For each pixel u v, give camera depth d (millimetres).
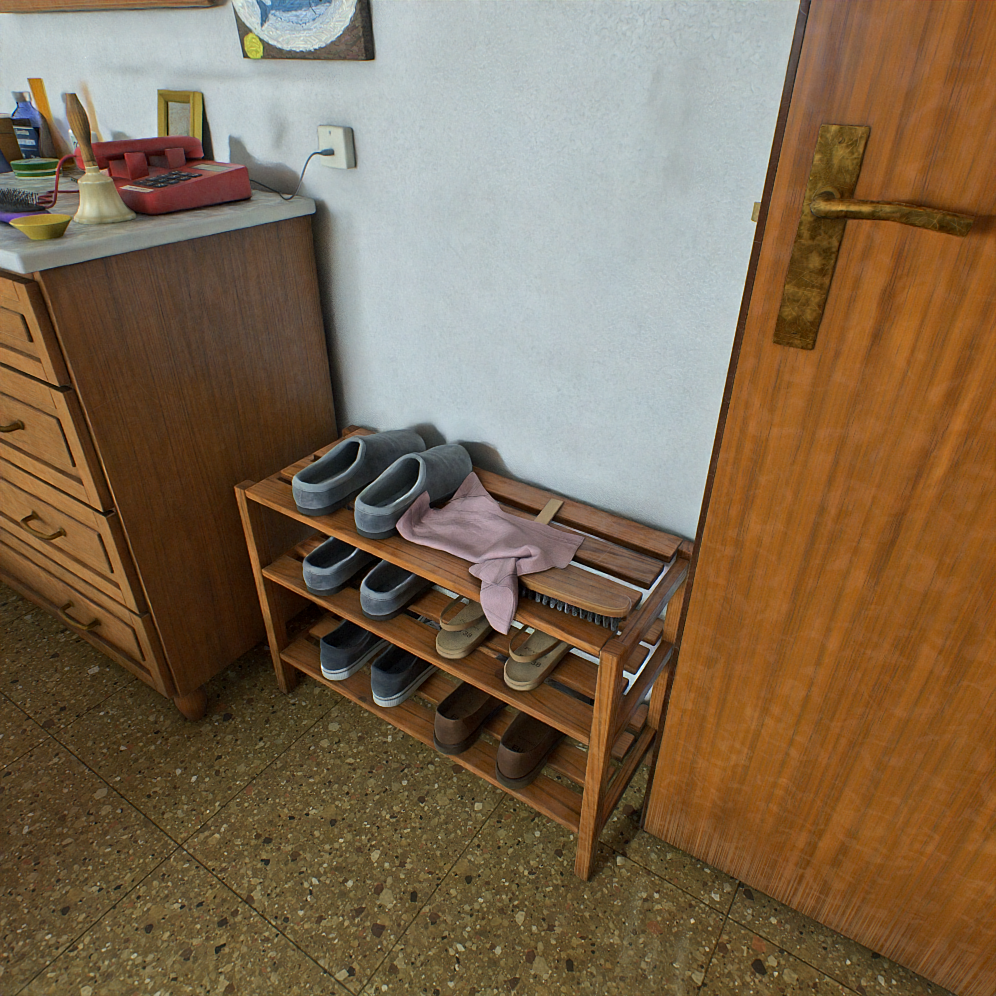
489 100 959
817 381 716
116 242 933
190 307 1073
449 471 1154
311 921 1075
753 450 786
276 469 1323
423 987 1001
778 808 1013
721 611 909
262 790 1265
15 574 1511
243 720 1397
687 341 954
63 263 887
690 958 1036
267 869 1143
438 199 1075
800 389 729
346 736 1366
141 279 996
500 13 899
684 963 1030
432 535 1072
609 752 982
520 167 977
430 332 1202
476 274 1097
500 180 1003
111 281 962
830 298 675
